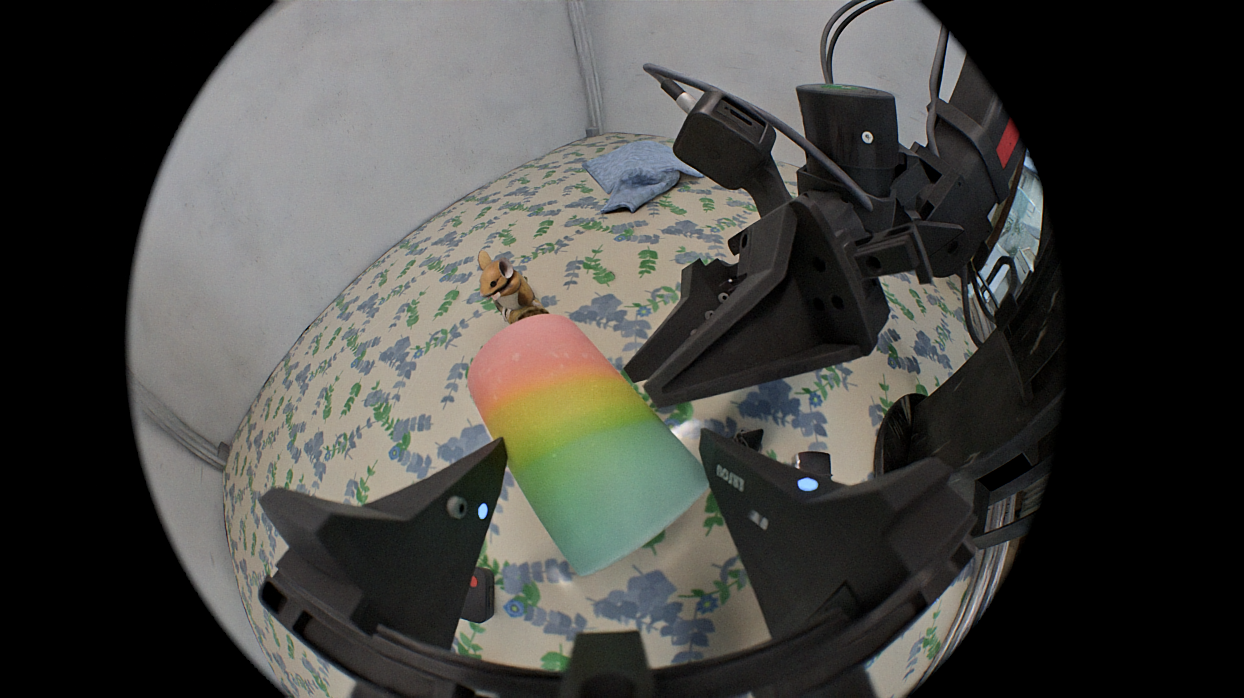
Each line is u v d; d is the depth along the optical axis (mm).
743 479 71
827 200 109
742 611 107
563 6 371
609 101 613
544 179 501
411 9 185
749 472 68
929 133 56
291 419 242
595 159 488
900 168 84
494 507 87
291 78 118
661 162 406
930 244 84
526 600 130
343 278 400
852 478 137
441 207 503
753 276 91
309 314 364
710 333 93
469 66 358
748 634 95
